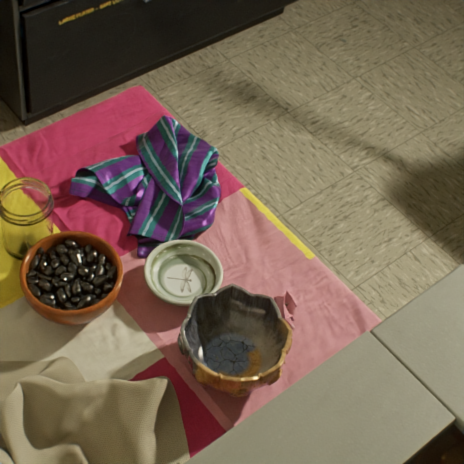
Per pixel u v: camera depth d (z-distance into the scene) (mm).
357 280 2443
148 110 1307
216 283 1084
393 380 918
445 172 2765
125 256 1126
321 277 1132
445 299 996
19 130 2695
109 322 1057
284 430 867
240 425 866
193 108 2842
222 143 2749
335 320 1093
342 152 2777
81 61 2625
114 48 2685
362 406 894
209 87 2919
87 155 1237
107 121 1284
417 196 2683
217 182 1217
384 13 3301
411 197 2677
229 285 1036
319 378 911
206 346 1036
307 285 1124
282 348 1015
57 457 934
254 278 1123
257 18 3088
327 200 2633
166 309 1078
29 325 1043
